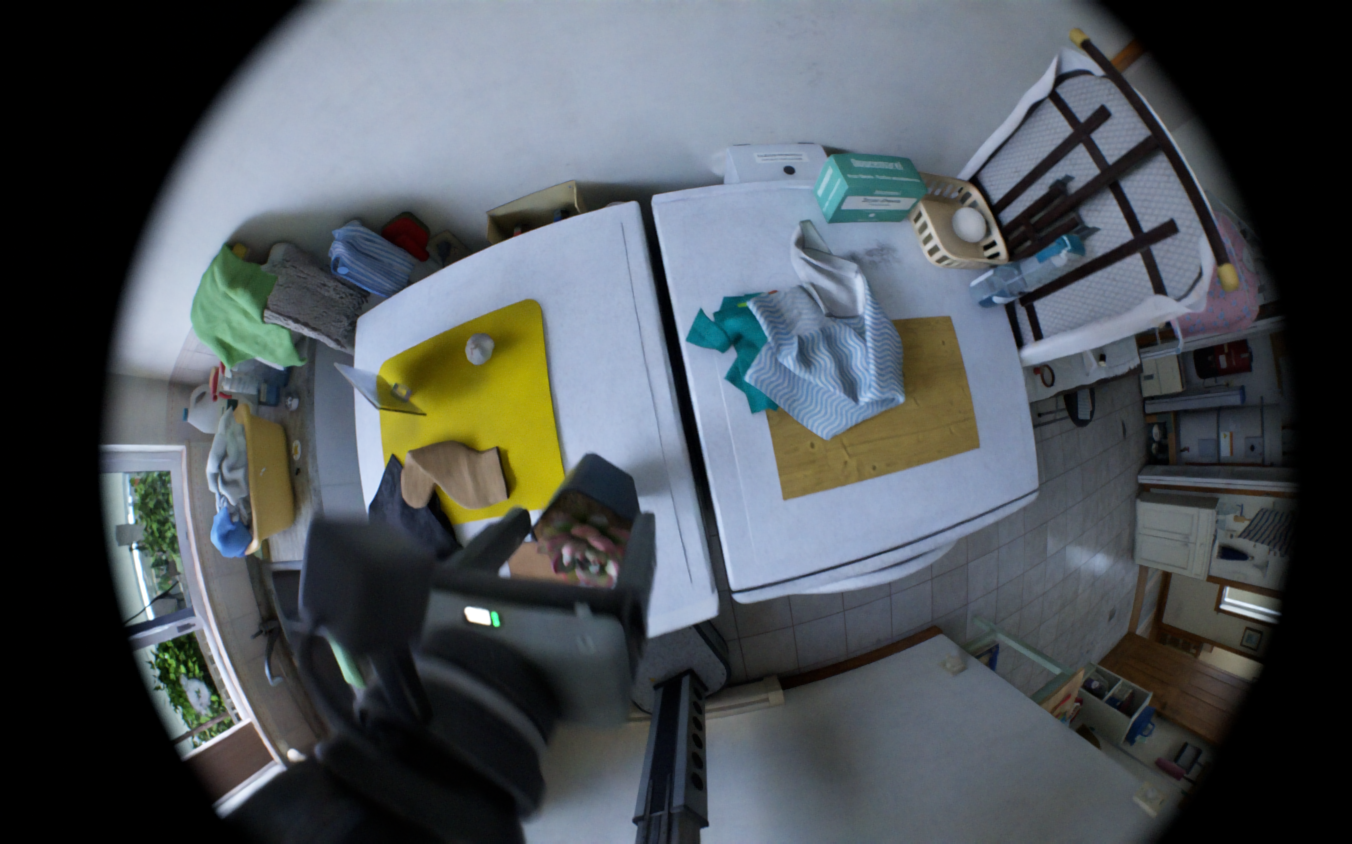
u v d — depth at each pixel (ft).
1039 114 0.782
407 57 0.502
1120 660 4.281
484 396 1.682
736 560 1.721
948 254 1.506
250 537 1.294
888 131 1.601
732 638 4.877
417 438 1.678
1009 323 1.737
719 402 1.724
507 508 1.680
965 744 2.342
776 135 1.714
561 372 1.698
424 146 1.061
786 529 1.719
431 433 1.679
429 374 1.680
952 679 3.488
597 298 1.700
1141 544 4.509
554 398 1.697
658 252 3.061
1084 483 4.920
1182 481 3.233
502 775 0.197
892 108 1.372
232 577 1.374
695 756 2.610
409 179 1.221
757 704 4.282
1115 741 2.471
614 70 1.055
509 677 0.296
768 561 1.720
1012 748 1.913
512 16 0.563
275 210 0.701
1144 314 0.707
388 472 1.664
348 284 1.520
